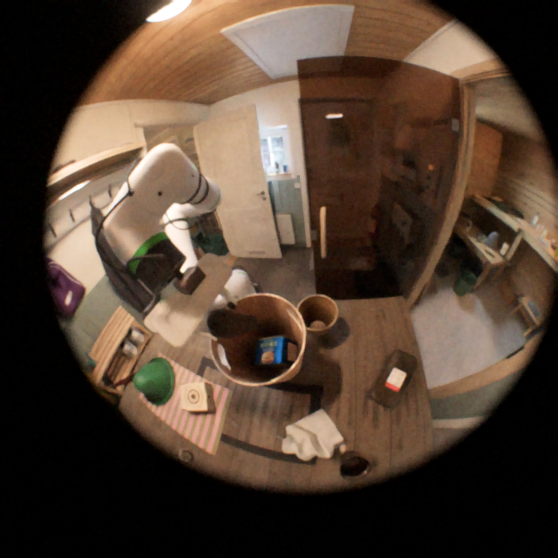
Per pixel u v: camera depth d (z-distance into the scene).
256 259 2.299
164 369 0.339
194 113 1.224
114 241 0.138
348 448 0.167
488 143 1.033
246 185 1.713
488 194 1.420
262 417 0.281
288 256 2.303
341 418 0.270
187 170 0.214
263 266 2.157
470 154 0.471
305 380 0.406
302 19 0.336
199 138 1.399
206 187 0.389
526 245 0.693
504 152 0.914
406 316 0.559
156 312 0.160
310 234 2.395
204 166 1.627
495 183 1.246
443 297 1.303
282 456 0.154
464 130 0.413
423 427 0.149
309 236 2.340
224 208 1.896
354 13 0.262
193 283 0.181
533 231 0.525
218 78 0.848
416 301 1.322
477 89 0.368
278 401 0.338
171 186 0.193
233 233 2.109
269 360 0.337
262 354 0.361
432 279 1.561
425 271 0.921
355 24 0.351
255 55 0.646
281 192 2.027
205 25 0.227
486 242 1.157
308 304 0.581
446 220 0.692
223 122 1.307
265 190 1.721
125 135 0.549
